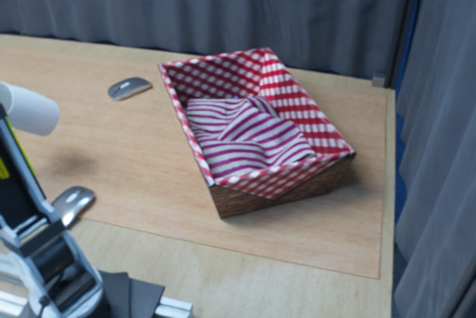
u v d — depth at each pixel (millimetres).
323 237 817
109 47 1340
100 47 1340
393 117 1097
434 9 842
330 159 803
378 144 1014
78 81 1193
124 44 1339
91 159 963
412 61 1009
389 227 839
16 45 1357
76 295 569
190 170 942
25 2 1335
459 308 304
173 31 1278
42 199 546
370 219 850
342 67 1227
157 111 1093
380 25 1135
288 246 802
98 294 587
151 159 966
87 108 1101
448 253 485
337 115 1092
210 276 757
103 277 688
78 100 1127
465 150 509
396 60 1141
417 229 731
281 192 837
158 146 997
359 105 1126
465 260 450
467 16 636
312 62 1244
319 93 1161
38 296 563
